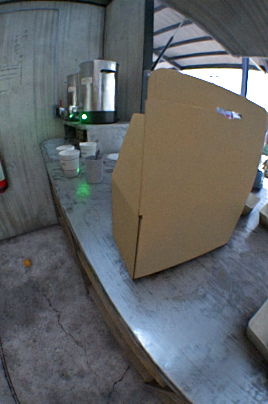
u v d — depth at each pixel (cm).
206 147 16.6
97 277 25.8
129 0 61.2
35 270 119.0
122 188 23.1
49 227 168.8
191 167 17.2
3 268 113.6
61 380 50.2
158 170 16.0
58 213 164.8
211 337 15.9
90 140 82.5
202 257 29.5
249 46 73.5
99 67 67.5
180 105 13.4
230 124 16.3
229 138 17.2
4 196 125.6
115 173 26.4
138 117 21.2
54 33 81.3
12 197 130.8
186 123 14.5
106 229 36.5
